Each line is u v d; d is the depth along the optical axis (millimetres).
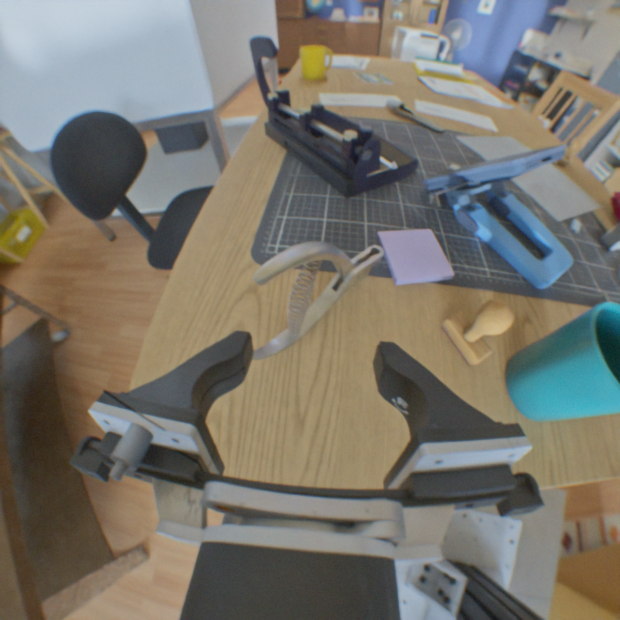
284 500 53
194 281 264
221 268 270
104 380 947
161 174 1289
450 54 2394
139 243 1337
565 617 350
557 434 169
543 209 314
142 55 505
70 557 492
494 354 211
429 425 76
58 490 590
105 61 505
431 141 407
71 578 462
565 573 424
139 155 650
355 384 207
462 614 209
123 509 701
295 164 363
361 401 200
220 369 114
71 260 1324
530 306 234
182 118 722
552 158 193
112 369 972
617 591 311
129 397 76
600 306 121
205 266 273
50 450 653
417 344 221
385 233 272
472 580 230
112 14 400
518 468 161
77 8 373
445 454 64
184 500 65
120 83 571
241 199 328
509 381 190
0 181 1324
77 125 432
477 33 2202
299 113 328
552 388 142
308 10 2218
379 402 199
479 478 66
